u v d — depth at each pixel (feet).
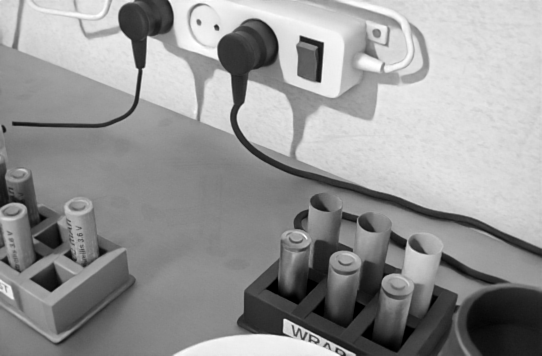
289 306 1.425
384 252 1.431
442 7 1.648
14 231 1.433
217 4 1.870
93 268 1.493
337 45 1.711
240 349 1.253
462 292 1.613
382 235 1.397
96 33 2.412
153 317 1.517
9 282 1.458
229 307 1.552
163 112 2.264
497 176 1.763
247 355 1.242
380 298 1.315
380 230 1.464
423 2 1.670
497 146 1.726
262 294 1.451
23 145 2.074
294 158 2.138
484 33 1.615
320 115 2.008
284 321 1.425
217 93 2.204
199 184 1.939
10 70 2.493
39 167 1.980
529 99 1.621
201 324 1.506
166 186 1.925
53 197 1.864
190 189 1.918
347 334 1.363
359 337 1.359
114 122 2.135
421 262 1.351
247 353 1.246
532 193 1.725
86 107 2.277
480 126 1.730
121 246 1.709
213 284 1.612
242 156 2.063
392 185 1.970
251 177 1.976
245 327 1.491
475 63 1.663
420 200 1.937
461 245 1.757
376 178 1.992
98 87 2.396
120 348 1.438
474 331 0.567
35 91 2.361
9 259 1.485
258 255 1.702
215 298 1.574
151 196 1.885
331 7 1.827
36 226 1.602
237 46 1.752
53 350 1.422
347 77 1.774
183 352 1.238
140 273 1.632
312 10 1.807
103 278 1.514
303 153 2.109
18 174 1.549
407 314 1.326
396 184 1.961
